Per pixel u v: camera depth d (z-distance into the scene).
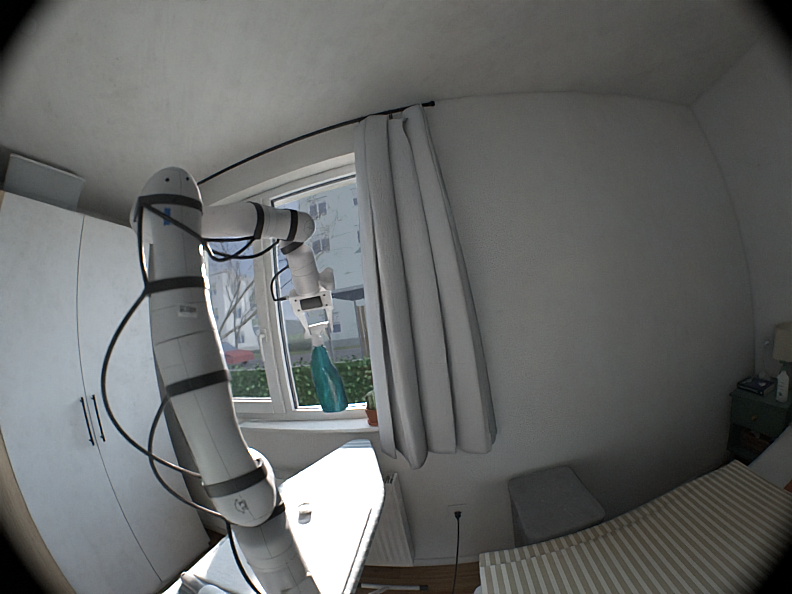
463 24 0.695
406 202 0.986
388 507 0.916
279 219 0.494
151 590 0.451
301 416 1.215
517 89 1.066
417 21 0.677
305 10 0.558
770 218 0.565
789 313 0.487
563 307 0.996
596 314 0.970
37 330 0.464
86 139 0.603
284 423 1.176
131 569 0.439
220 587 0.249
